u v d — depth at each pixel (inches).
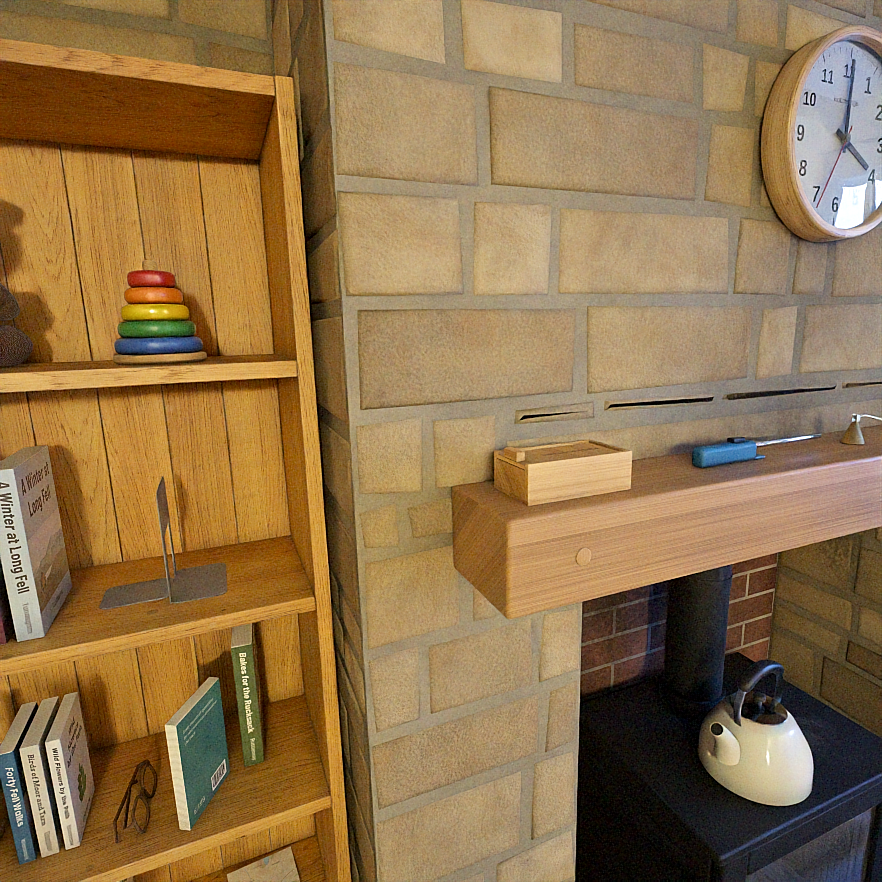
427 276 26.36
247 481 39.50
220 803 33.94
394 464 27.50
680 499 27.07
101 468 35.81
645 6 28.42
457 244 26.67
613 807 46.29
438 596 29.84
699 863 37.90
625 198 30.13
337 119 23.77
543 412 30.30
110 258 34.01
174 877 42.57
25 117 28.25
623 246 30.51
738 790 39.93
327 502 34.36
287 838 45.76
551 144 27.71
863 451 33.94
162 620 29.38
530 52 26.53
